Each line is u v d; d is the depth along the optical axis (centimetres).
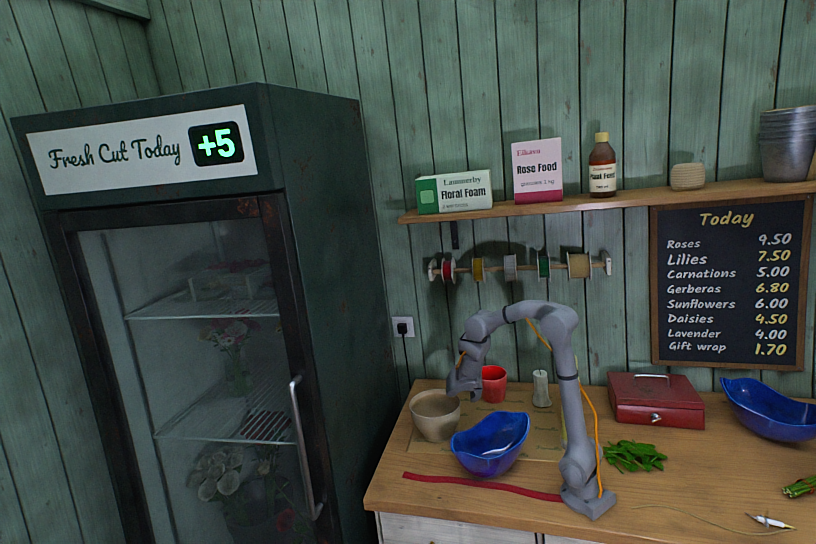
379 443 159.0
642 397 140.4
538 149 138.8
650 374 145.4
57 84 145.4
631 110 141.8
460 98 153.8
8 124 132.1
